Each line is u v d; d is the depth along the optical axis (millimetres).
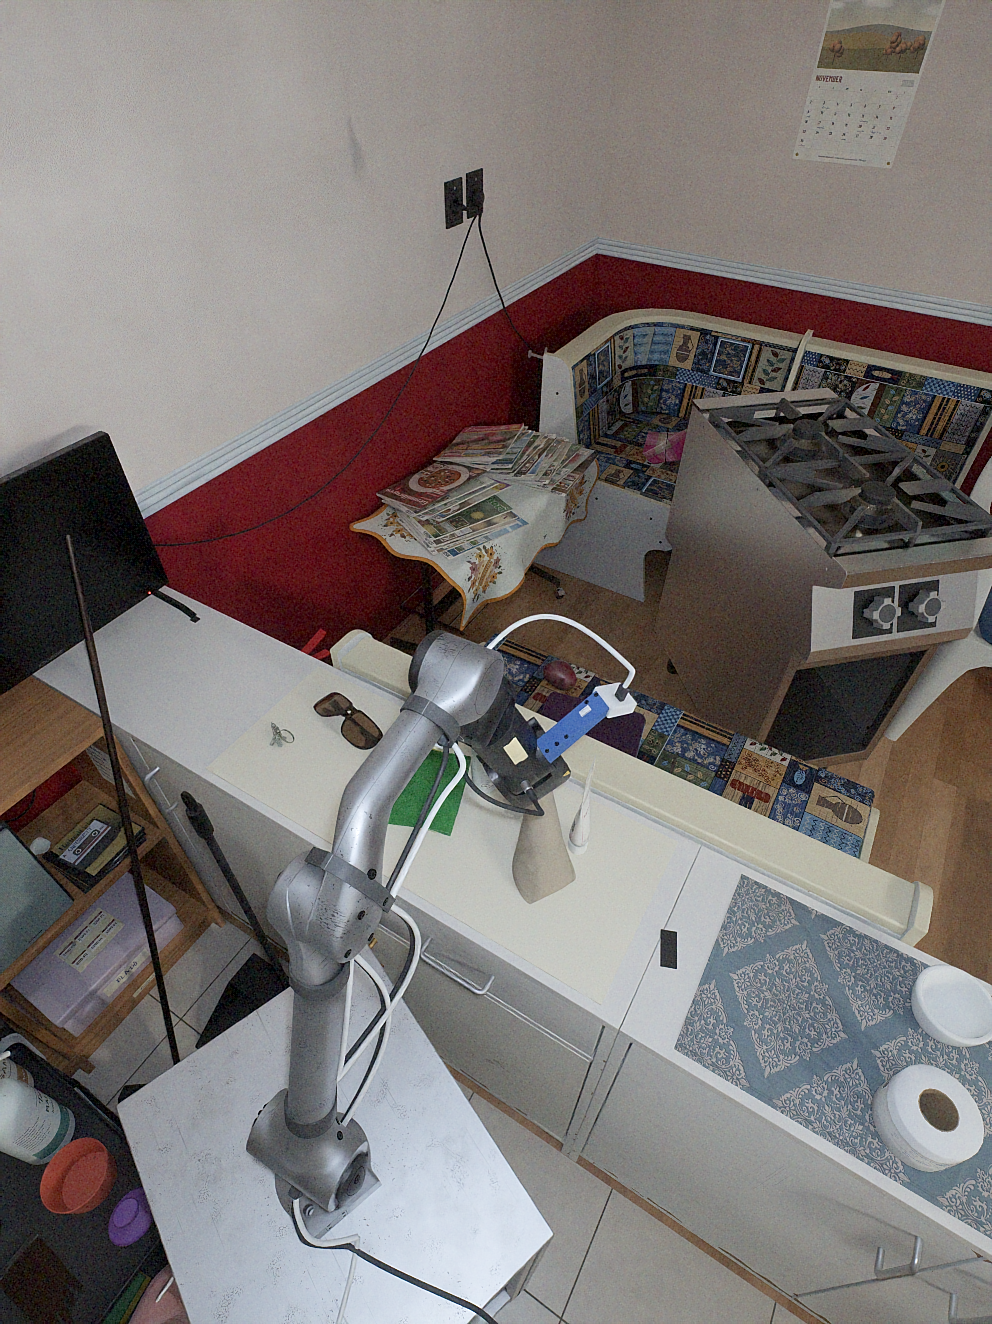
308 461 1807
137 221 1218
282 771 1156
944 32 1928
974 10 1877
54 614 1234
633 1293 1307
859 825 1501
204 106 1243
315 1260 746
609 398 2621
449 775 1134
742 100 2241
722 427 1754
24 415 1178
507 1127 1489
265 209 1425
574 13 2065
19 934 1247
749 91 2218
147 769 1306
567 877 1007
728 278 2572
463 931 975
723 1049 873
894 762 2176
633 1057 928
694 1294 1307
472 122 1861
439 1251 753
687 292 2673
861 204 2246
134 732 1214
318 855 544
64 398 1223
